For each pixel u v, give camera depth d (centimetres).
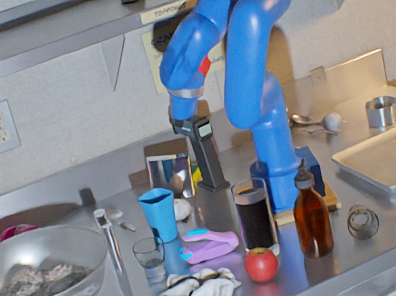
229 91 191.5
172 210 207.6
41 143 228.6
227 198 222.0
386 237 190.5
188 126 224.0
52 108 227.4
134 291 194.0
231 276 185.2
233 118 194.2
